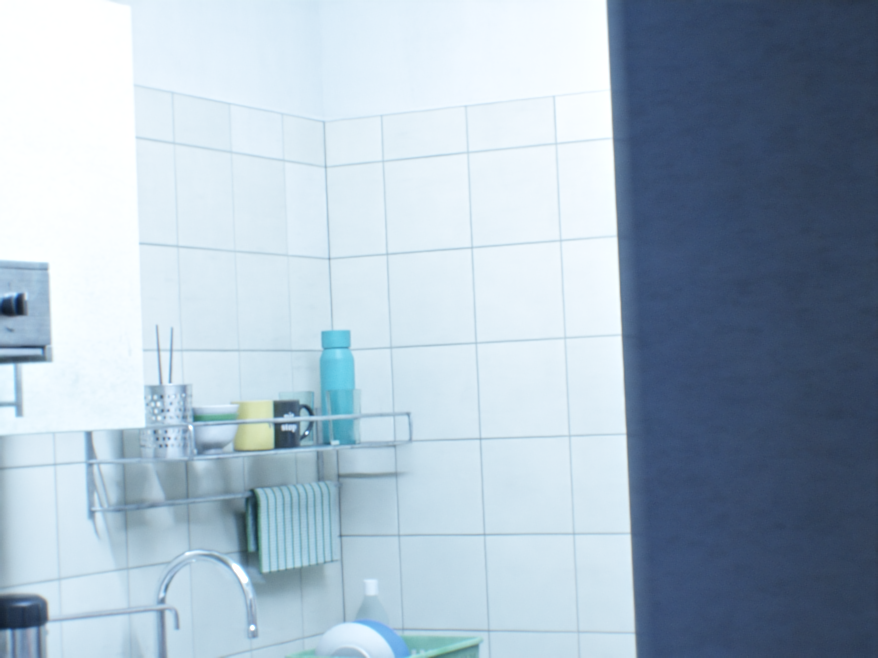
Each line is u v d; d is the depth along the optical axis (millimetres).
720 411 1099
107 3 3232
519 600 4232
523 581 4228
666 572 1112
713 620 1099
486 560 4267
